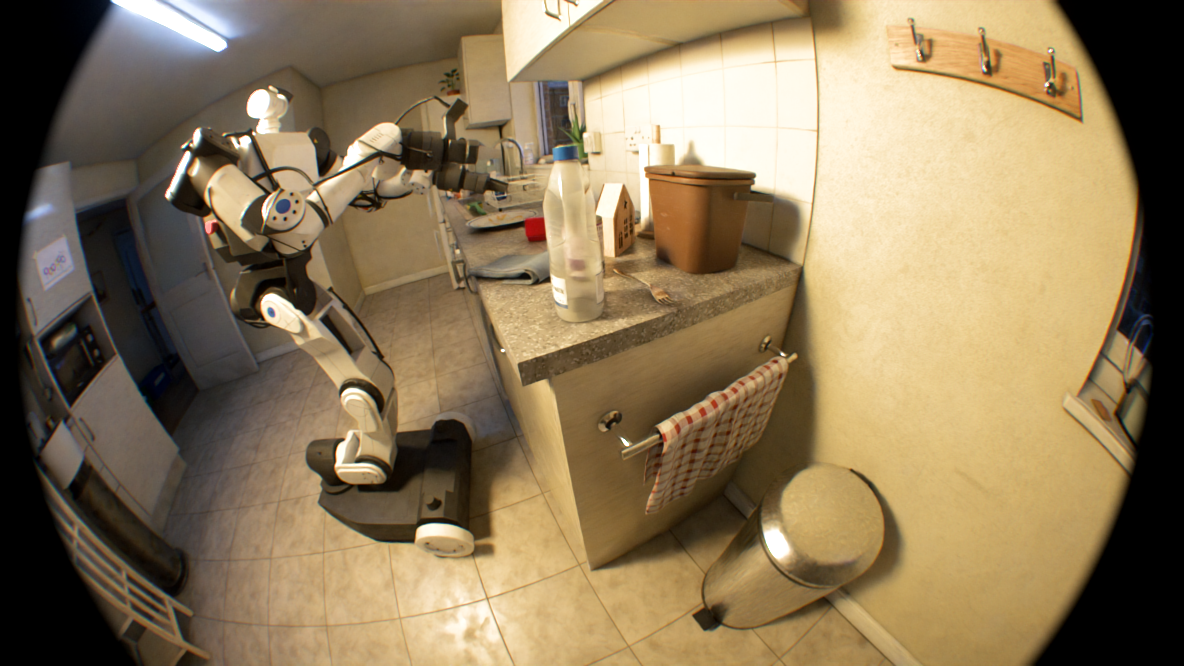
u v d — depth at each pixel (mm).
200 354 1489
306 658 362
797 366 674
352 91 2121
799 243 584
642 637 621
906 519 386
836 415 583
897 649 256
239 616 350
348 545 836
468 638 612
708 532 913
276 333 2018
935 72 188
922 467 368
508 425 1452
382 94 2290
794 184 547
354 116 2257
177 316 1261
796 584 358
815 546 373
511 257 719
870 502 404
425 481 963
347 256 2687
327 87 1964
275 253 395
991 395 233
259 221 324
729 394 505
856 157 405
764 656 477
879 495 466
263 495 922
